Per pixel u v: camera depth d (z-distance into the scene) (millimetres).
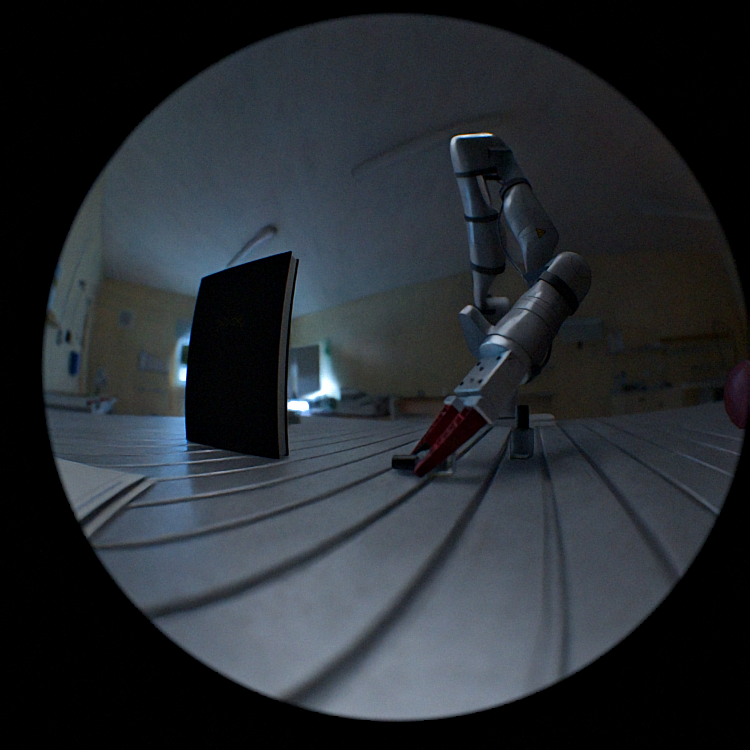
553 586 65
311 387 4015
